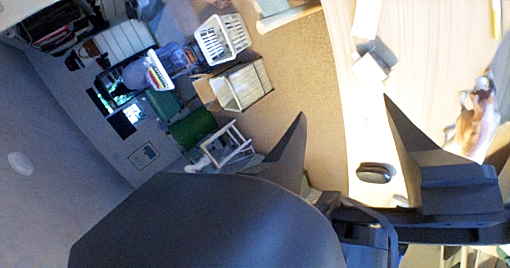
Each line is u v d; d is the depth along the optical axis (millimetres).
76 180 1933
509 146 156
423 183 52
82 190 1928
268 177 115
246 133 2815
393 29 213
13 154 1027
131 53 3151
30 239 807
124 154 3812
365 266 56
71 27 2067
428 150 66
